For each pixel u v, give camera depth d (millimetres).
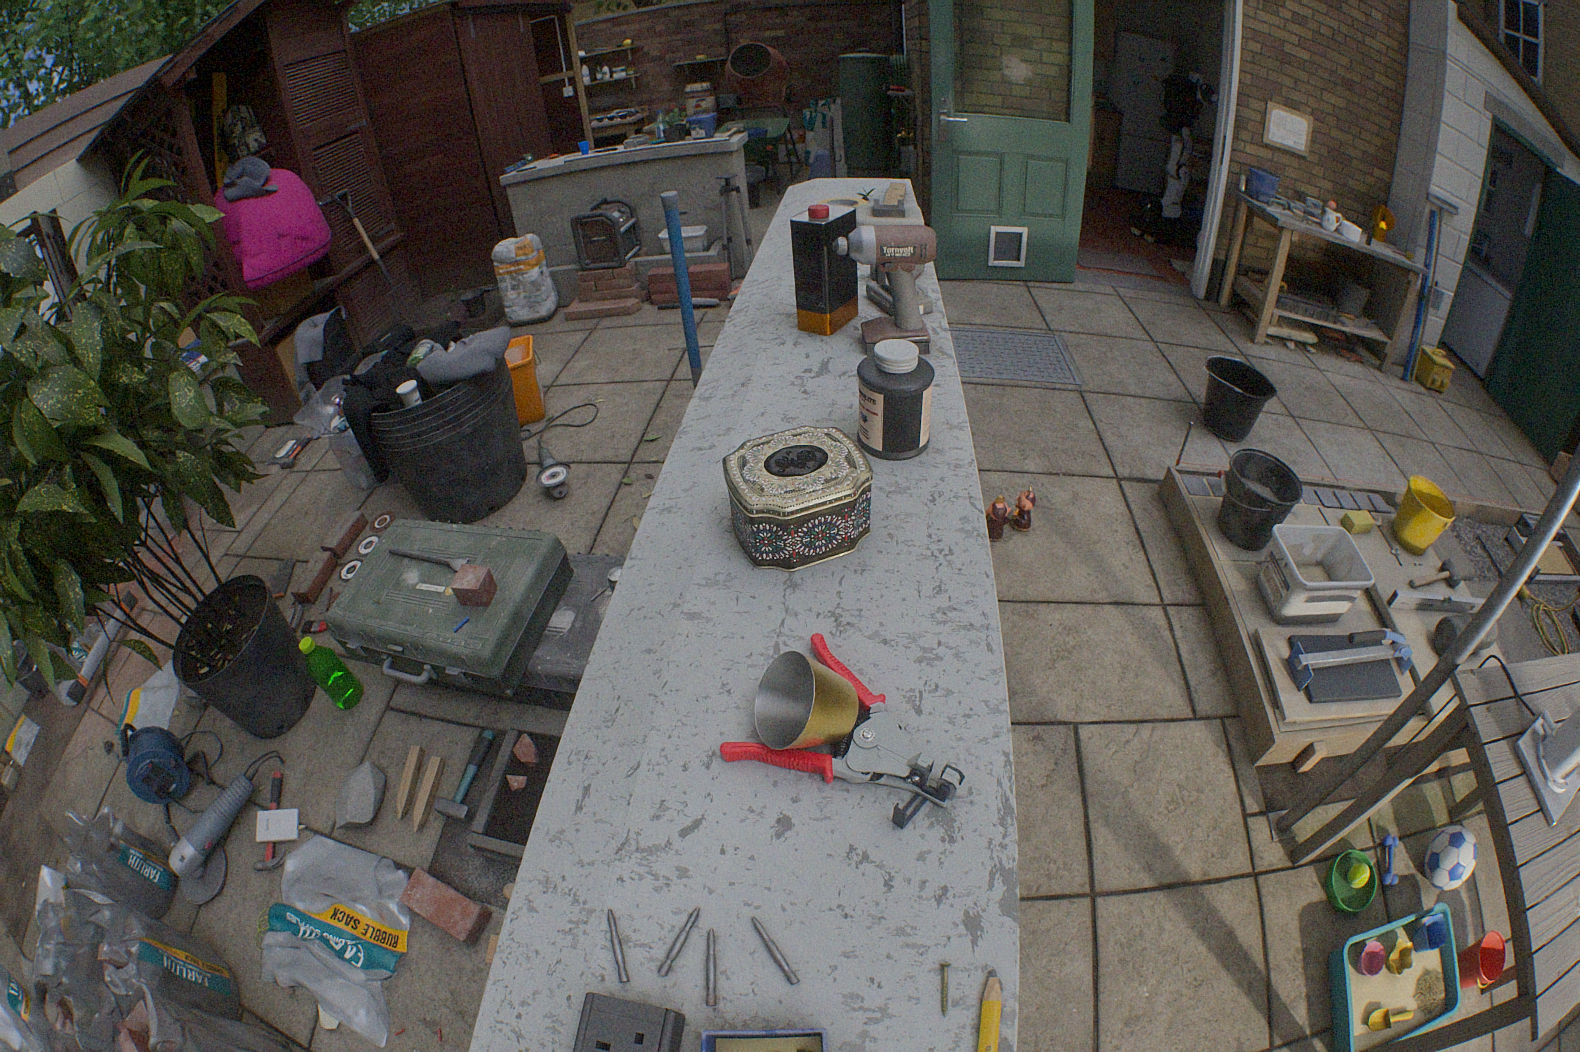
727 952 389
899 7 3347
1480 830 899
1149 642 1626
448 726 1626
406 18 2641
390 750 1572
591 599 1662
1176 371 2677
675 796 481
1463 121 1475
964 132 2853
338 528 2214
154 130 1737
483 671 1385
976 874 413
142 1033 524
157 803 1289
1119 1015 954
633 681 574
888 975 367
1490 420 2343
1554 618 1192
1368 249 2234
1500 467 2001
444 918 1170
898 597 608
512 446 2228
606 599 1669
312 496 2529
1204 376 2643
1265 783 1259
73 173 1527
